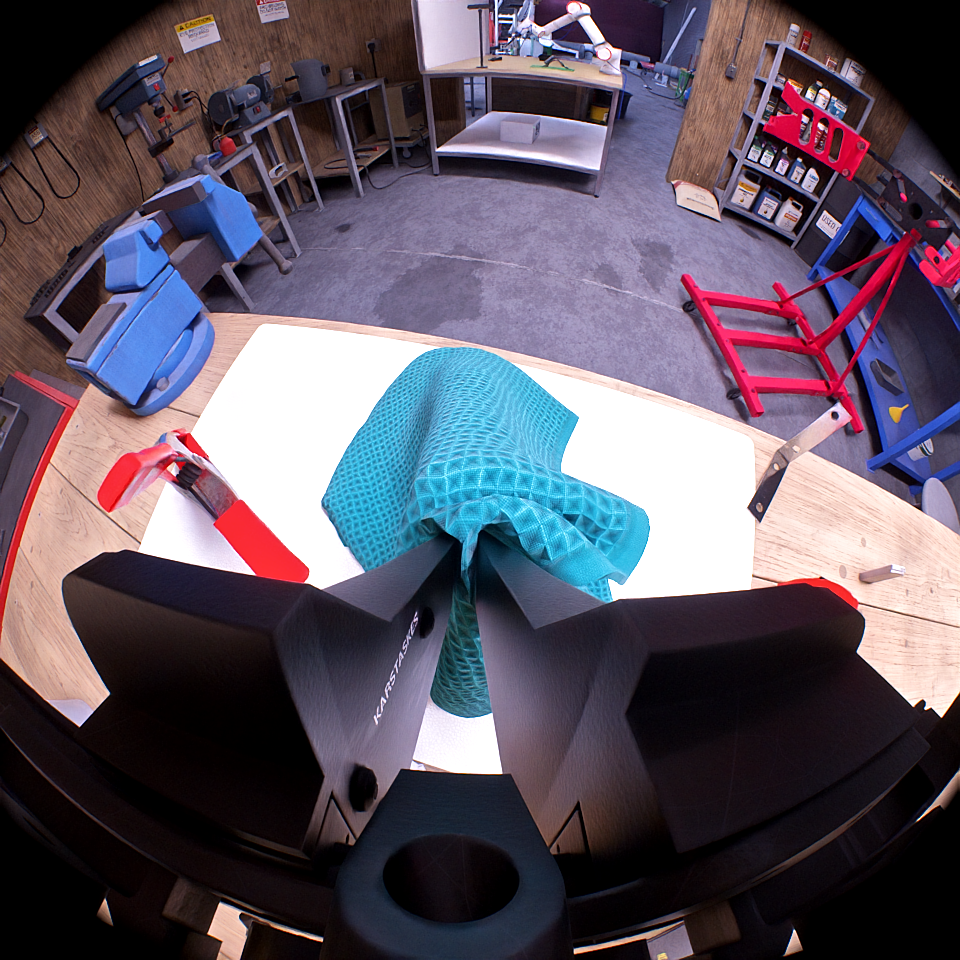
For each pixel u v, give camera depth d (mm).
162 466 181
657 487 262
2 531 262
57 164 438
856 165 542
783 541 242
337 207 2051
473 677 113
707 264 1711
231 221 308
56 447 317
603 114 2817
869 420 1291
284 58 1129
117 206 882
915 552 218
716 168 1876
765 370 1401
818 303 1646
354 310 1582
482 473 106
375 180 2205
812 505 251
